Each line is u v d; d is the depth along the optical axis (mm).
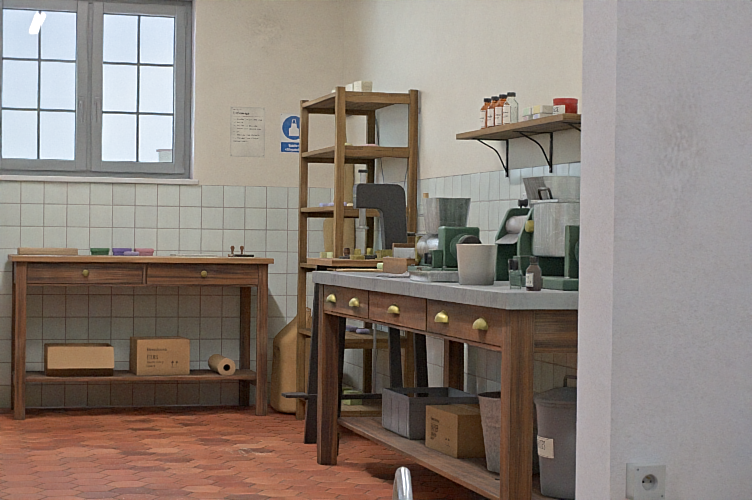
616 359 3571
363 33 8904
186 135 9237
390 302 5768
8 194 8847
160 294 9086
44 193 8901
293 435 7816
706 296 3629
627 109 3569
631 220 3576
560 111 5653
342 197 7689
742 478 3661
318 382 6865
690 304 3619
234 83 9183
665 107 3594
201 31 9126
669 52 3595
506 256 5667
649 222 3588
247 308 9127
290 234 9286
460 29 7199
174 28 9222
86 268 8372
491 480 5161
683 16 3603
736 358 3652
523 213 5682
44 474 6441
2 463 6734
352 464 6846
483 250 5102
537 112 5886
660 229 3596
